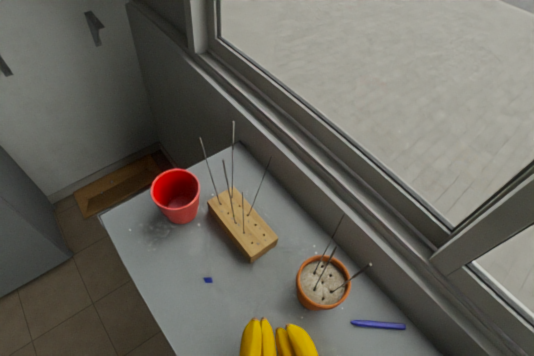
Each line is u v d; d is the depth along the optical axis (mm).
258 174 803
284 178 797
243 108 822
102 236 1537
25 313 1261
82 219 1583
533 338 435
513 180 398
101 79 1355
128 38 1307
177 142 1528
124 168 1797
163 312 574
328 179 680
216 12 811
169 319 567
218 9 802
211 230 694
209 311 585
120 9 1192
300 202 790
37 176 1451
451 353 570
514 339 465
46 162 1437
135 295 1375
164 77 1204
